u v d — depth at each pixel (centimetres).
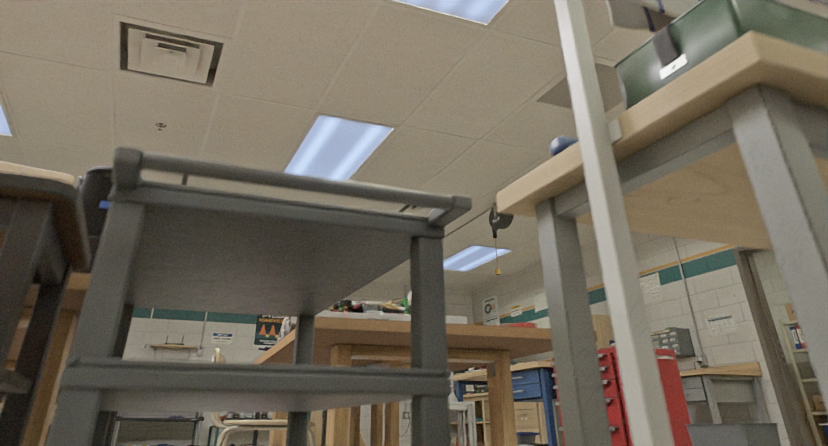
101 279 71.0
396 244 94.5
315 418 756.0
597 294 669.8
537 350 212.1
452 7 312.0
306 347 147.1
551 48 346.1
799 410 457.7
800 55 58.1
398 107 407.7
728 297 517.6
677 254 575.1
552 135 447.7
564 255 82.7
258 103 401.8
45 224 79.5
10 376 81.4
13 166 223.5
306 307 141.7
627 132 69.7
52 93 388.6
